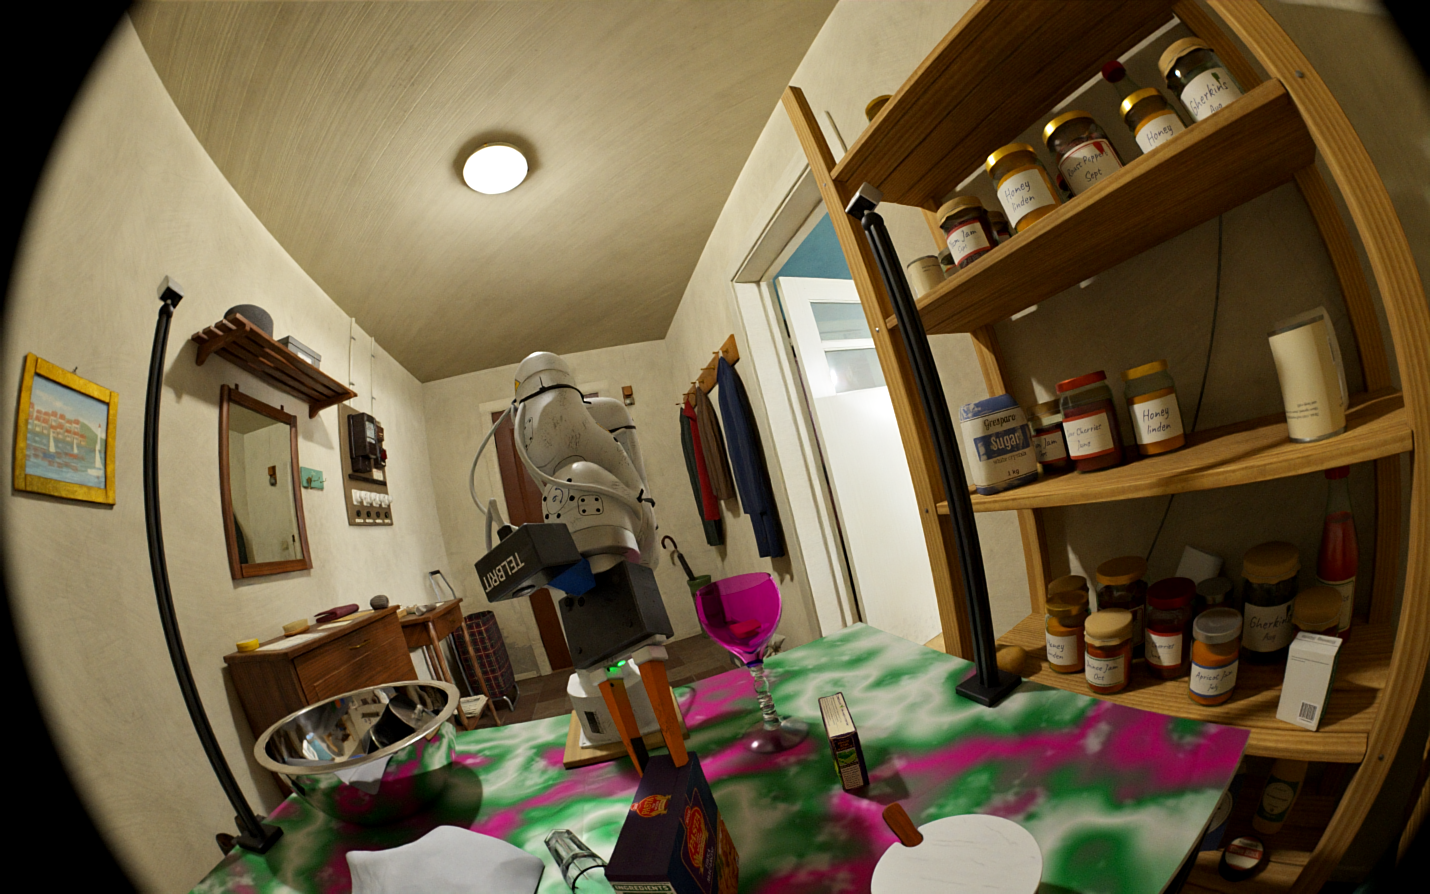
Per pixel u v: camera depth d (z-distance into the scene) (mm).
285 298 1000
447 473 2747
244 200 613
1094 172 363
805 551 1909
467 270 1742
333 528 1271
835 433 2015
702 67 1068
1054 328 685
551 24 736
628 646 304
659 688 286
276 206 748
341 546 1304
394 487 2013
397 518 1971
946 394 989
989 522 927
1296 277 246
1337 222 140
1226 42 162
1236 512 398
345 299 1457
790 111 757
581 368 3248
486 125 1004
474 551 2734
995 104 513
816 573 1910
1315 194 157
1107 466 480
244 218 645
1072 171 392
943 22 624
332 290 1345
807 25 950
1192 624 361
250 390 799
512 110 993
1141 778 187
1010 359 798
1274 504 332
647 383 3420
